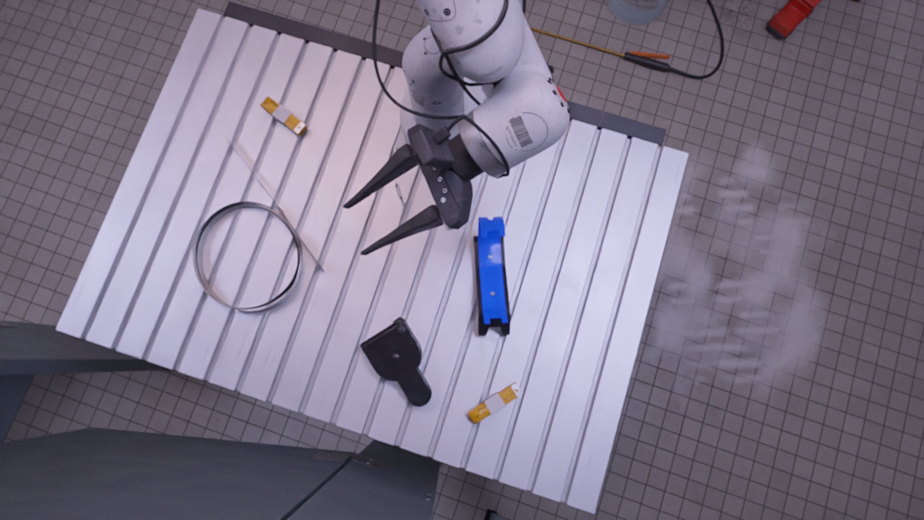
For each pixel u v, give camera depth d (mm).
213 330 962
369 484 1065
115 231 995
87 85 1840
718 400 1637
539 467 916
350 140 1020
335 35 1061
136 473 948
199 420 1645
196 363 952
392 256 993
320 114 1030
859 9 1855
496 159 633
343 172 1009
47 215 1762
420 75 754
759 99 1803
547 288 968
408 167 718
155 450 1149
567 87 1819
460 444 923
